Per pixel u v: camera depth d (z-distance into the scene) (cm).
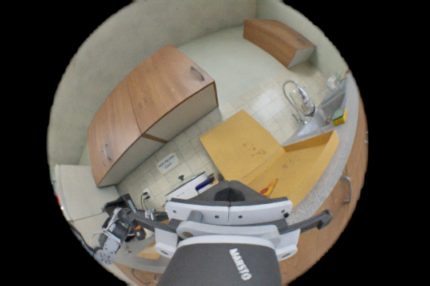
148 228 6.1
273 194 25.8
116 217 61.2
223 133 66.7
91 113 92.2
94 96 79.3
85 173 53.3
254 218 5.4
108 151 57.9
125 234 20.2
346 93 18.6
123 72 89.1
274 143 53.1
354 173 10.8
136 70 65.7
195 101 59.5
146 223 6.0
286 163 37.7
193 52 98.0
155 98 55.8
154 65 62.0
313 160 22.1
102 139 61.4
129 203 64.1
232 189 10.7
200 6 52.2
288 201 5.1
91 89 68.0
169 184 79.9
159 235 5.1
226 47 92.8
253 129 61.2
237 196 10.1
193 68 54.6
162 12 44.7
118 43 50.6
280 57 72.8
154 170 83.5
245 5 54.6
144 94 58.2
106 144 57.1
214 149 63.7
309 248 11.1
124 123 57.8
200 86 52.2
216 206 6.2
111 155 56.8
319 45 37.6
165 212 37.7
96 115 69.5
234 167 55.1
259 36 70.3
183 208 6.2
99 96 86.4
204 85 51.9
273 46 68.1
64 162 75.7
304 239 13.0
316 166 15.5
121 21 27.4
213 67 89.9
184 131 84.5
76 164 113.9
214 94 63.7
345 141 11.8
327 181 11.9
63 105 37.3
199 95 56.5
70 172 35.2
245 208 5.6
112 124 60.6
